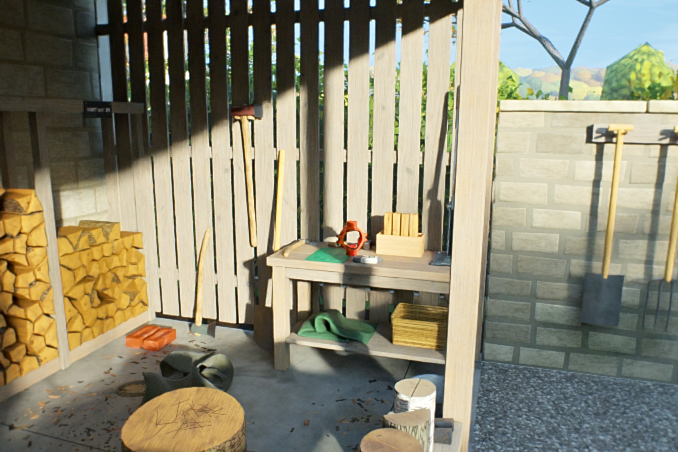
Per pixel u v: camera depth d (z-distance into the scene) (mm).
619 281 2683
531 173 2795
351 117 3000
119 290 3315
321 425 2407
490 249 2938
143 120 3412
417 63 2834
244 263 3393
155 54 3293
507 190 2846
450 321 1848
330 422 2432
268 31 3046
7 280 2524
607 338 2839
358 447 2243
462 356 1859
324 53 2974
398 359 3095
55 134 3165
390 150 2970
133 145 3406
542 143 2748
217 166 3315
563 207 2781
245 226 3338
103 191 3596
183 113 3315
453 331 1851
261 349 3214
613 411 2524
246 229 3340
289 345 2967
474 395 2683
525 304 2938
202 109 3270
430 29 2780
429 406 1571
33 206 2652
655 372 2798
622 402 2606
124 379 2810
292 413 2505
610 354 2852
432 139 2890
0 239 2551
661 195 2628
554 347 2936
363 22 2876
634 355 2815
